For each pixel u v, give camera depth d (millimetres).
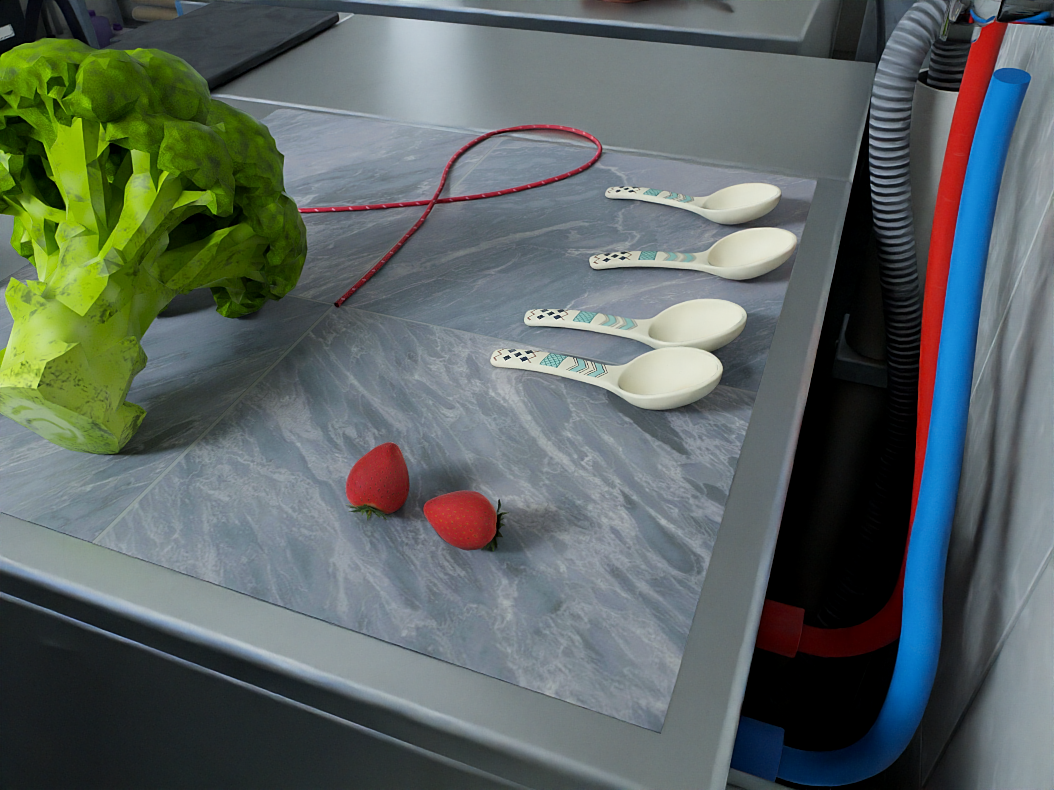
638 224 525
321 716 299
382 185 575
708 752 262
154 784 413
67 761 444
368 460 330
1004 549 363
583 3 914
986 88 449
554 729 269
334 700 287
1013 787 288
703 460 362
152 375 416
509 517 339
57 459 370
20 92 352
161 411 394
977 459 451
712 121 653
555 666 286
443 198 551
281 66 773
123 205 380
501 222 531
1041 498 329
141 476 361
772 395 396
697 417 383
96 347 348
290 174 592
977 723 345
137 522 340
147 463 367
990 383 461
